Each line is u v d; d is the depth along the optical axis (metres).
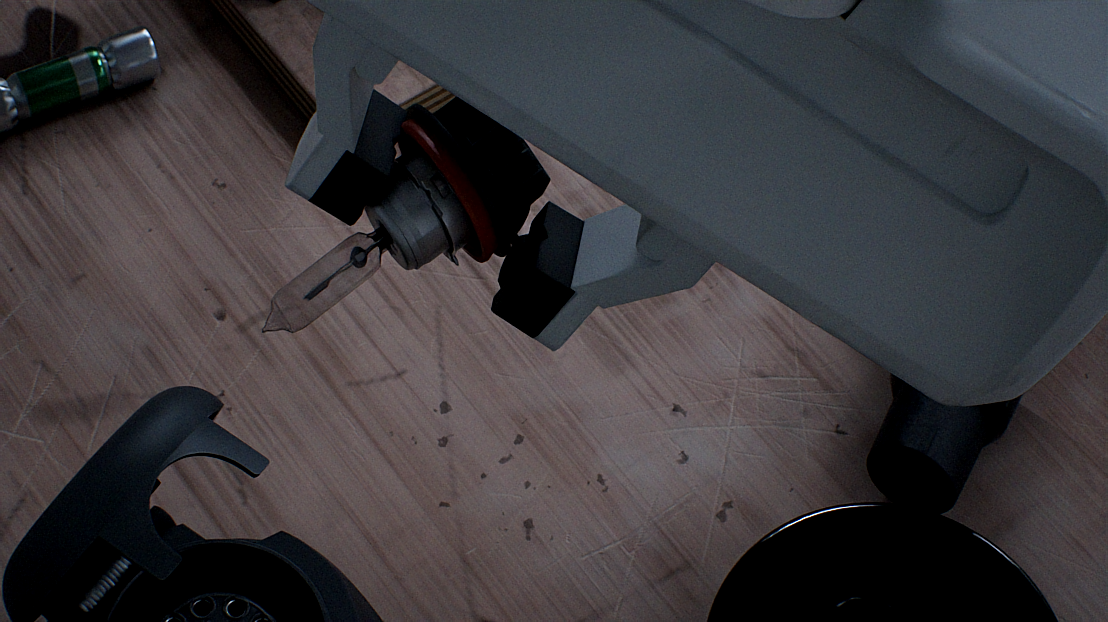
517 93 0.447
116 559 0.548
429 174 0.482
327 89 0.465
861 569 0.567
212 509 0.606
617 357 0.636
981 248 0.452
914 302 0.463
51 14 0.698
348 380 0.629
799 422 0.627
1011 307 0.459
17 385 0.625
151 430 0.501
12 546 0.598
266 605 0.561
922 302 0.463
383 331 0.639
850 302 0.465
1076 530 0.611
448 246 0.488
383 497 0.610
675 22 0.432
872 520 0.574
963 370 0.471
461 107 0.484
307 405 0.625
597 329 0.641
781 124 0.442
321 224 0.658
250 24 0.683
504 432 0.622
